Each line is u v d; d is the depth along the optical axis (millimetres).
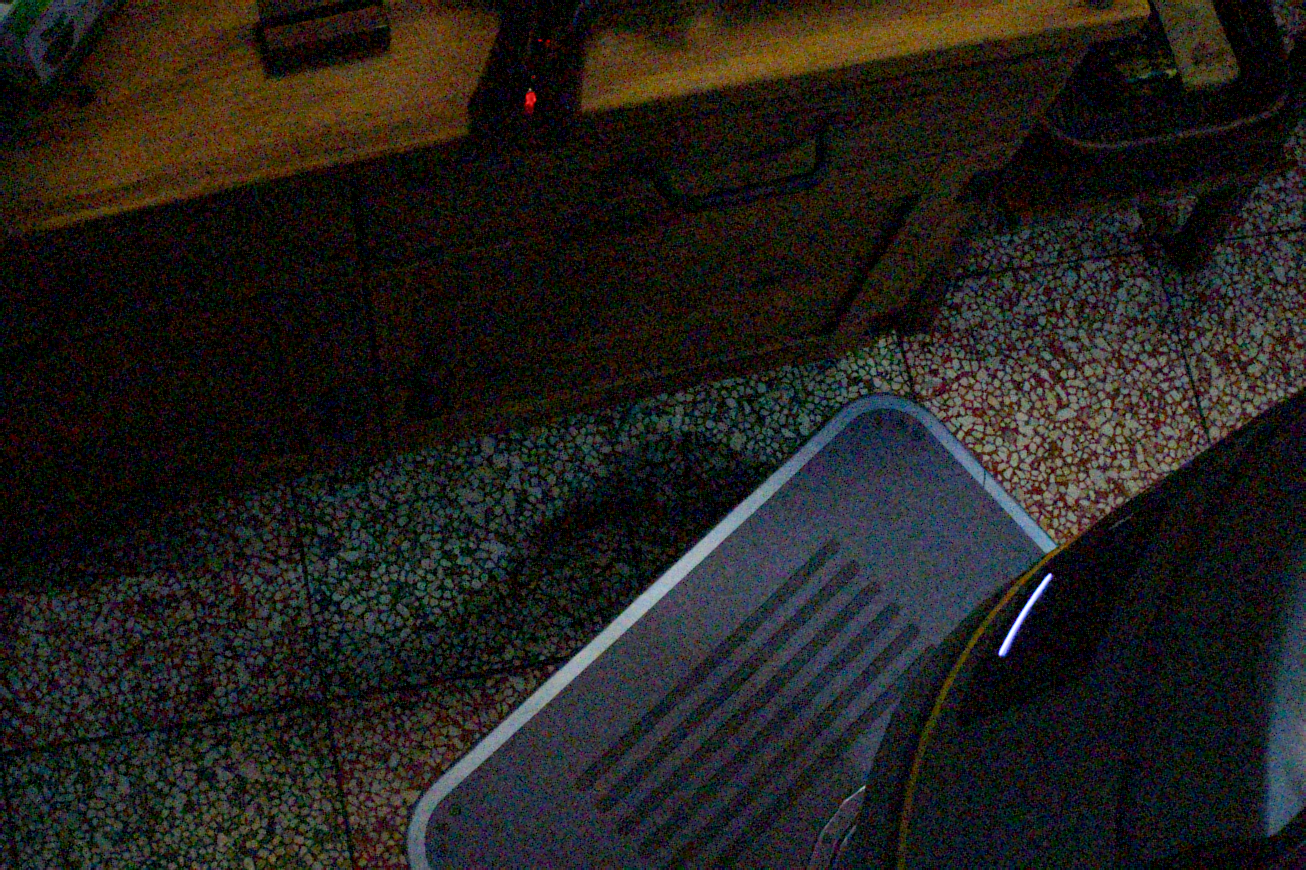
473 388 1297
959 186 1133
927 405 1587
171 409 1148
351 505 1495
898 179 1089
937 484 1265
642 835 1164
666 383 1408
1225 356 1641
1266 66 1383
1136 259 1660
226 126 811
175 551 1464
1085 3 891
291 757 1425
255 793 1412
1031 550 1258
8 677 1413
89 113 804
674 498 1531
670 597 1216
